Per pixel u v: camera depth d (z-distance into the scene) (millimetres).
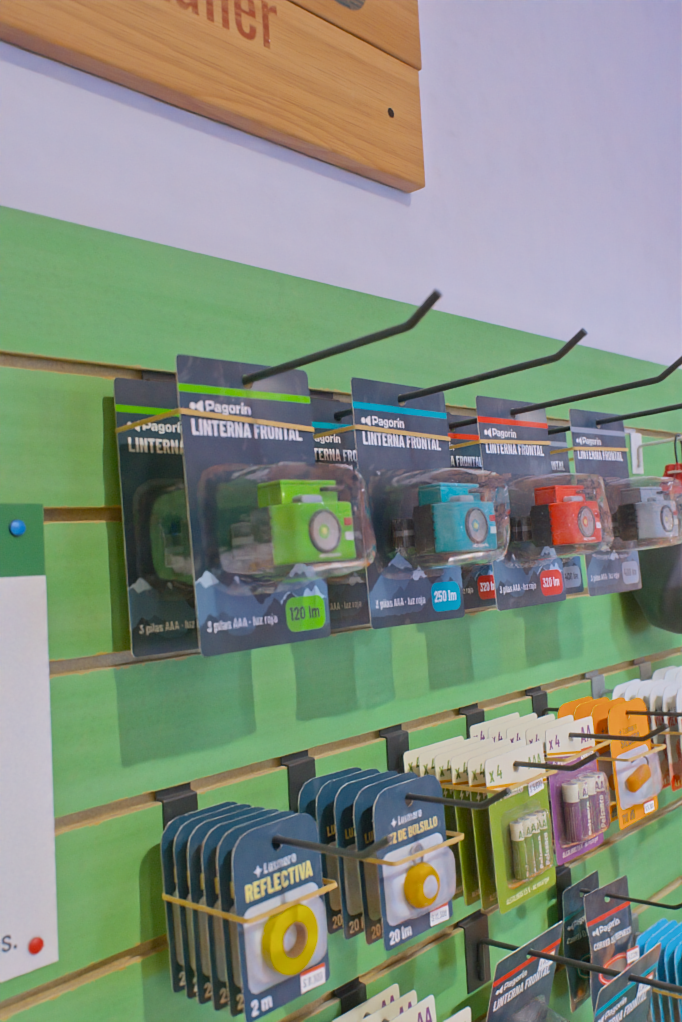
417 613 715
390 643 834
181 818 625
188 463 571
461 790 742
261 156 784
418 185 905
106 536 629
